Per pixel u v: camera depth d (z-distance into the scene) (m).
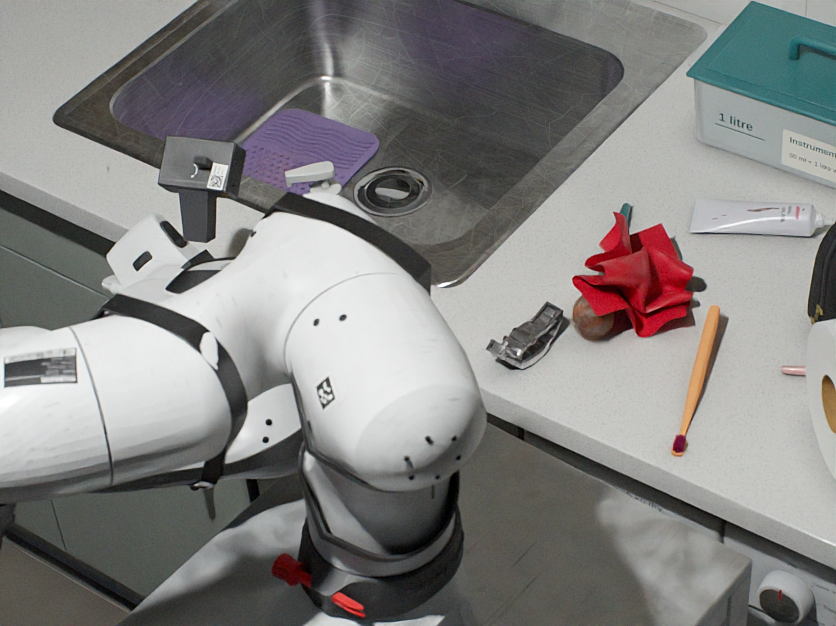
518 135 2.372
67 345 1.312
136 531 2.556
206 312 1.339
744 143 2.056
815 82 2.009
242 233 2.036
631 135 2.111
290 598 1.547
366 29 2.425
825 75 2.017
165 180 1.783
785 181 2.042
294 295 1.374
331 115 2.448
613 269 1.845
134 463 1.320
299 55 2.472
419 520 1.465
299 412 1.383
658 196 2.037
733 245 1.976
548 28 2.257
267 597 1.669
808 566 1.774
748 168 2.061
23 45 2.308
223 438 1.344
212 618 1.655
